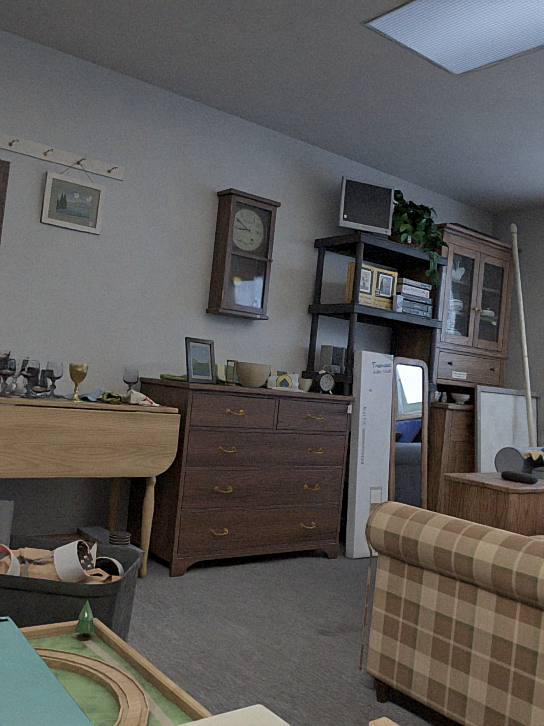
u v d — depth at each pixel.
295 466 3.405
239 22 2.683
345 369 3.748
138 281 3.366
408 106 3.329
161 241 3.435
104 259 3.252
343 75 3.063
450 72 2.923
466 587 1.752
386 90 3.174
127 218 3.316
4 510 1.506
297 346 4.007
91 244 3.209
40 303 3.073
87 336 3.217
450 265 4.339
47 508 3.131
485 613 1.702
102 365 3.269
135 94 3.312
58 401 2.645
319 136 3.861
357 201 3.951
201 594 2.799
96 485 3.274
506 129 3.486
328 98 3.330
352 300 3.746
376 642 1.977
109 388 3.296
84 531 3.073
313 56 2.910
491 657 1.676
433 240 4.345
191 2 2.566
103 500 3.299
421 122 3.512
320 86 3.202
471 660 1.720
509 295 4.751
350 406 3.589
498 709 1.647
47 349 3.102
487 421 4.248
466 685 1.724
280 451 3.339
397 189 4.475
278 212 3.881
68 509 3.193
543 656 1.571
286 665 2.175
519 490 2.704
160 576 2.987
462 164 4.087
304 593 2.946
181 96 3.468
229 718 0.812
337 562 3.518
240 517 3.208
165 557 3.040
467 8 2.424
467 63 2.832
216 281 3.572
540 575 1.564
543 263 4.776
